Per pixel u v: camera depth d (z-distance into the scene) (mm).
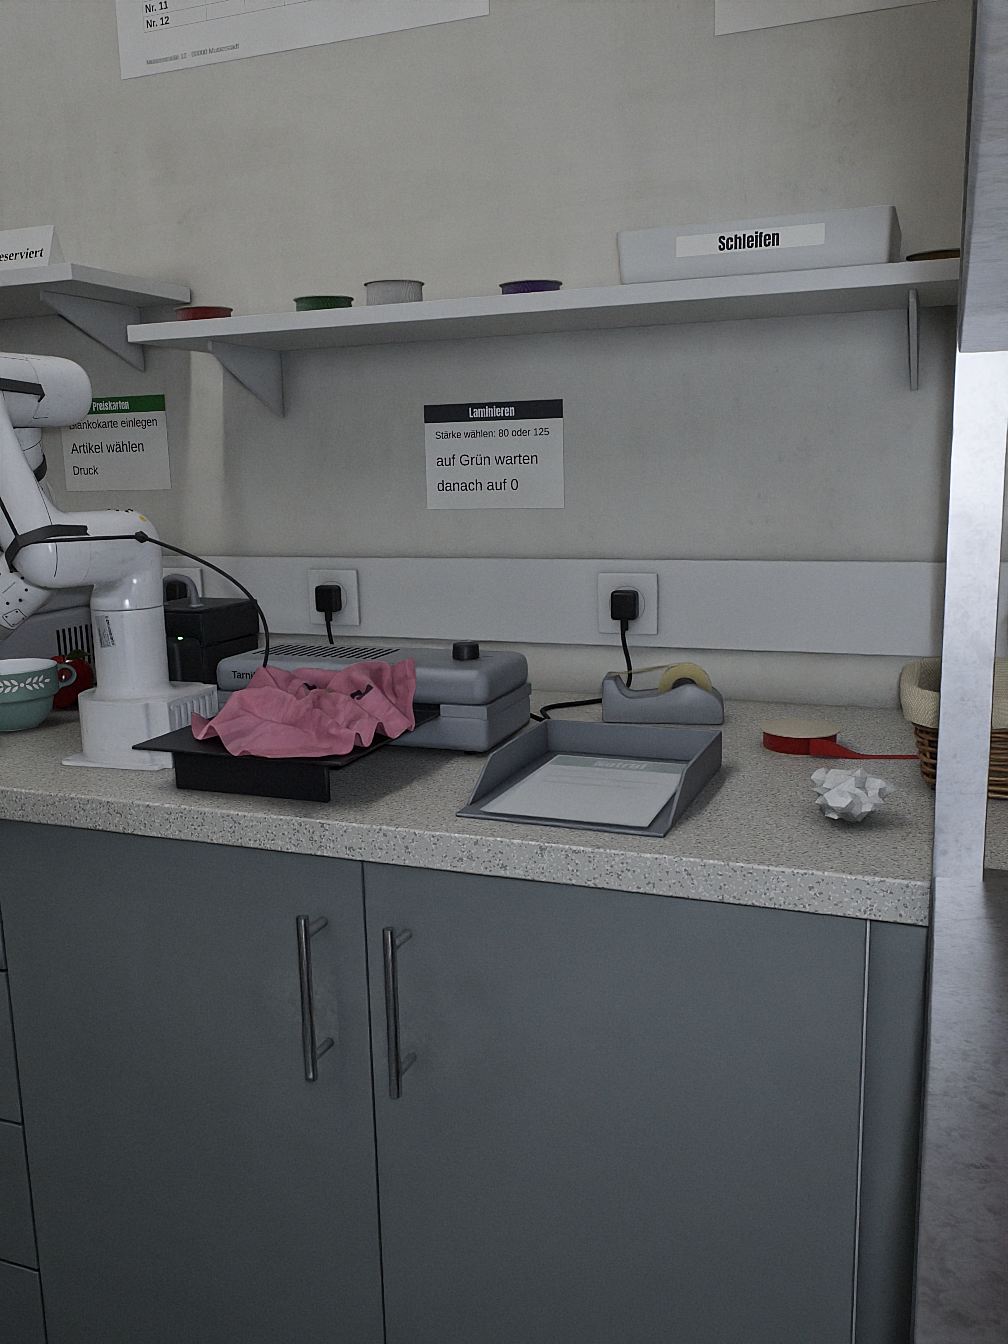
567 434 1582
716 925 983
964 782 818
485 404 1617
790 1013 972
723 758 1258
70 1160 1320
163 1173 1270
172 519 1845
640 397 1536
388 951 1058
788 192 1425
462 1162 1122
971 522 787
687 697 1415
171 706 1269
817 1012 964
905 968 948
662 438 1535
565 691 1650
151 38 1707
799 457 1476
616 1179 1062
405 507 1691
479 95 1544
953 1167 497
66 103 1781
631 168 1488
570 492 1595
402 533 1700
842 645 1487
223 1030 1203
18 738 1437
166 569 1843
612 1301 1087
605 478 1573
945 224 1368
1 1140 1356
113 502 1881
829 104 1391
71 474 1902
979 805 817
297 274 1688
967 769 816
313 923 1117
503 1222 1117
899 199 1381
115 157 1766
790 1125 990
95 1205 1318
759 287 1246
